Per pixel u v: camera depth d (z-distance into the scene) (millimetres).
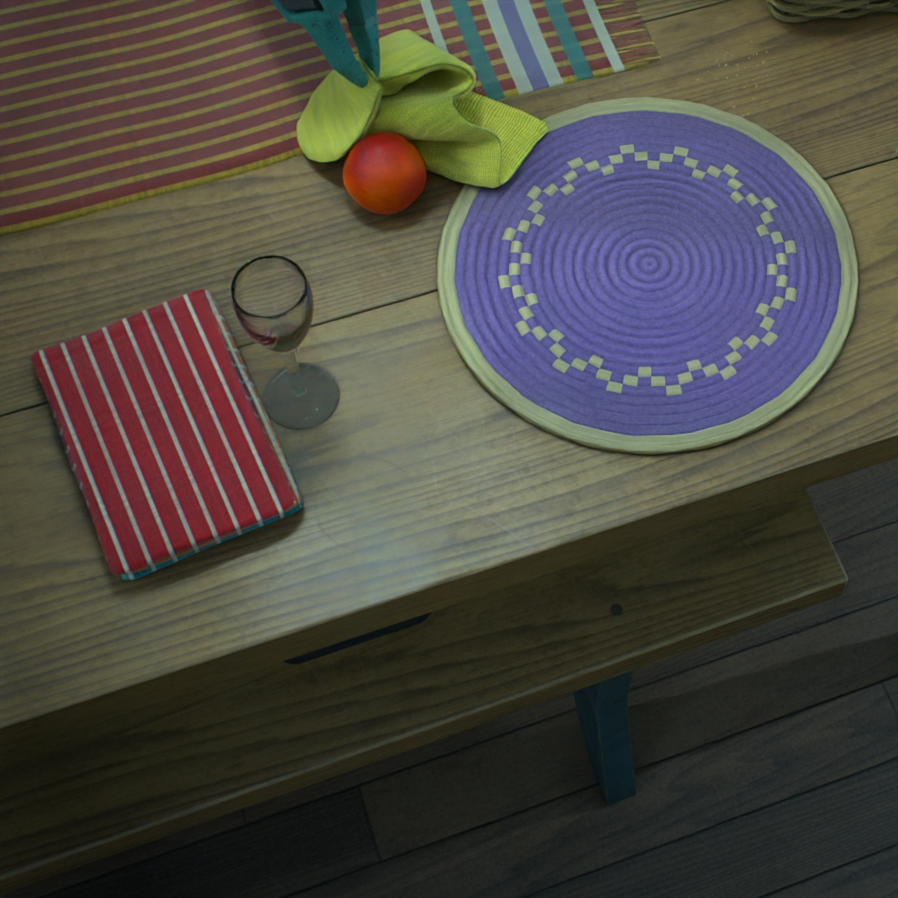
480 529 1147
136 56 1314
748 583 1465
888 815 1836
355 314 1223
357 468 1163
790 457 1185
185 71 1310
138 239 1239
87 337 1174
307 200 1263
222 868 1770
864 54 1359
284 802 1806
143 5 1338
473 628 1432
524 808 1817
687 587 1460
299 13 1192
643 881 1788
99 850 1341
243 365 1181
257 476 1131
